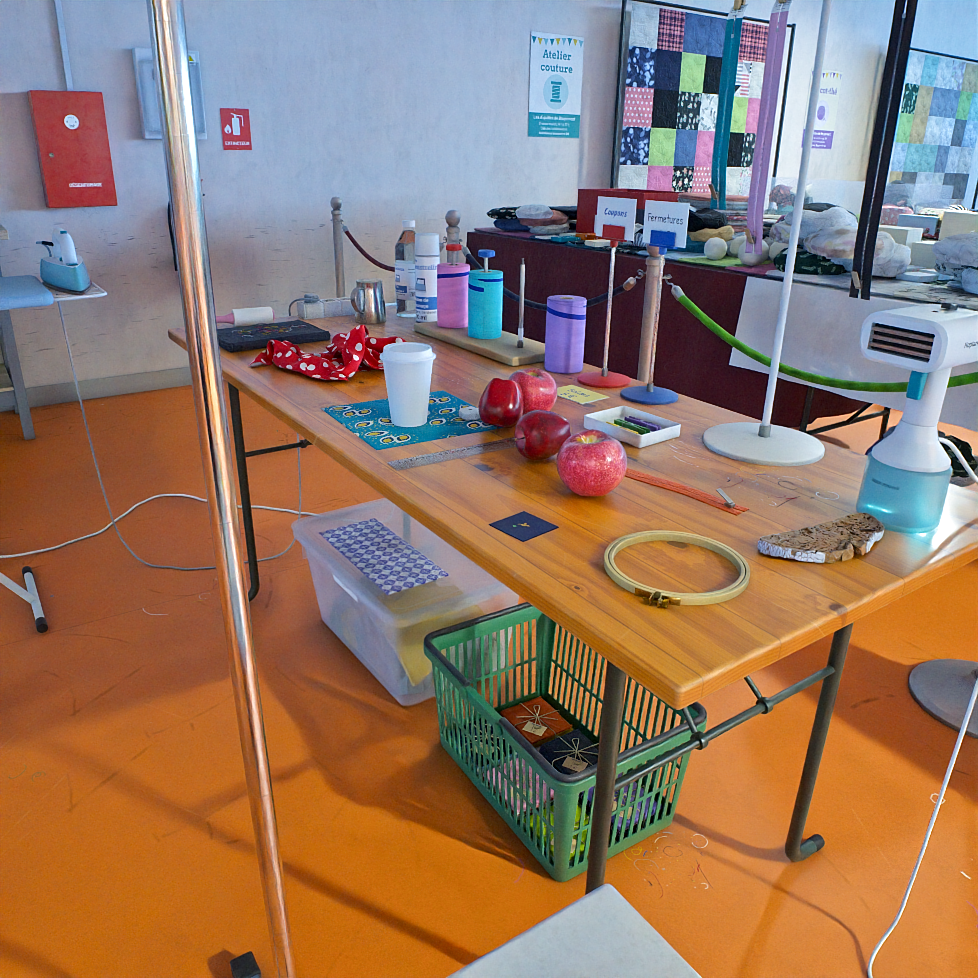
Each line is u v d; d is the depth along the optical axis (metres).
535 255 4.185
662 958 0.632
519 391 1.316
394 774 1.648
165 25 0.533
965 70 7.119
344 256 4.615
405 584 1.806
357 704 1.857
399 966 1.251
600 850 1.034
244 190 4.181
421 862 1.442
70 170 3.593
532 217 4.236
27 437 3.500
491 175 4.971
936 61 6.835
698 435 1.326
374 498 2.962
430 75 4.532
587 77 5.117
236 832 1.497
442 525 1.002
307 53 4.121
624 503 1.063
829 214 2.920
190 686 1.907
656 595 0.835
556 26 4.870
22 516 2.771
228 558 0.694
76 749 1.695
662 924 1.327
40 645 2.050
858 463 1.216
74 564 2.456
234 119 4.031
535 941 0.645
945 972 1.242
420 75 4.500
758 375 3.161
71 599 2.264
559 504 1.057
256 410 3.941
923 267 3.125
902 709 1.860
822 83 6.355
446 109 4.657
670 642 0.761
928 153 7.207
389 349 1.302
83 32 3.548
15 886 1.368
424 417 1.351
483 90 4.746
